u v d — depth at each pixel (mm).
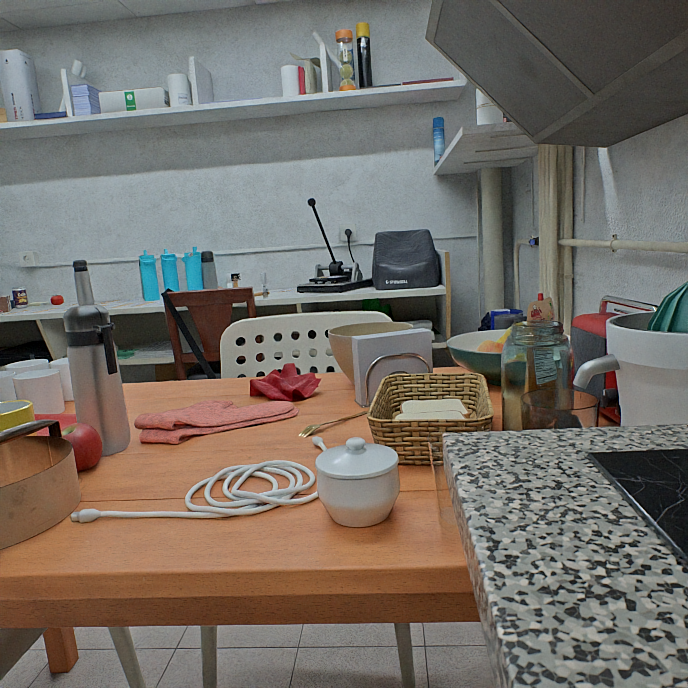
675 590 218
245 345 1497
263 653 1450
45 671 1441
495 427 872
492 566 242
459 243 2931
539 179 2037
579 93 1177
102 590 549
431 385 954
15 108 2718
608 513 280
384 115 2837
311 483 701
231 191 2965
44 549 599
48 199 3044
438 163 2546
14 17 2730
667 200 1287
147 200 3006
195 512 644
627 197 1498
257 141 2907
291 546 570
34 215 3067
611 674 180
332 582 530
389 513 610
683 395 528
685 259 1223
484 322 2565
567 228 1929
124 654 1273
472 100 2794
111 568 553
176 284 2921
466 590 521
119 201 3018
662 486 291
